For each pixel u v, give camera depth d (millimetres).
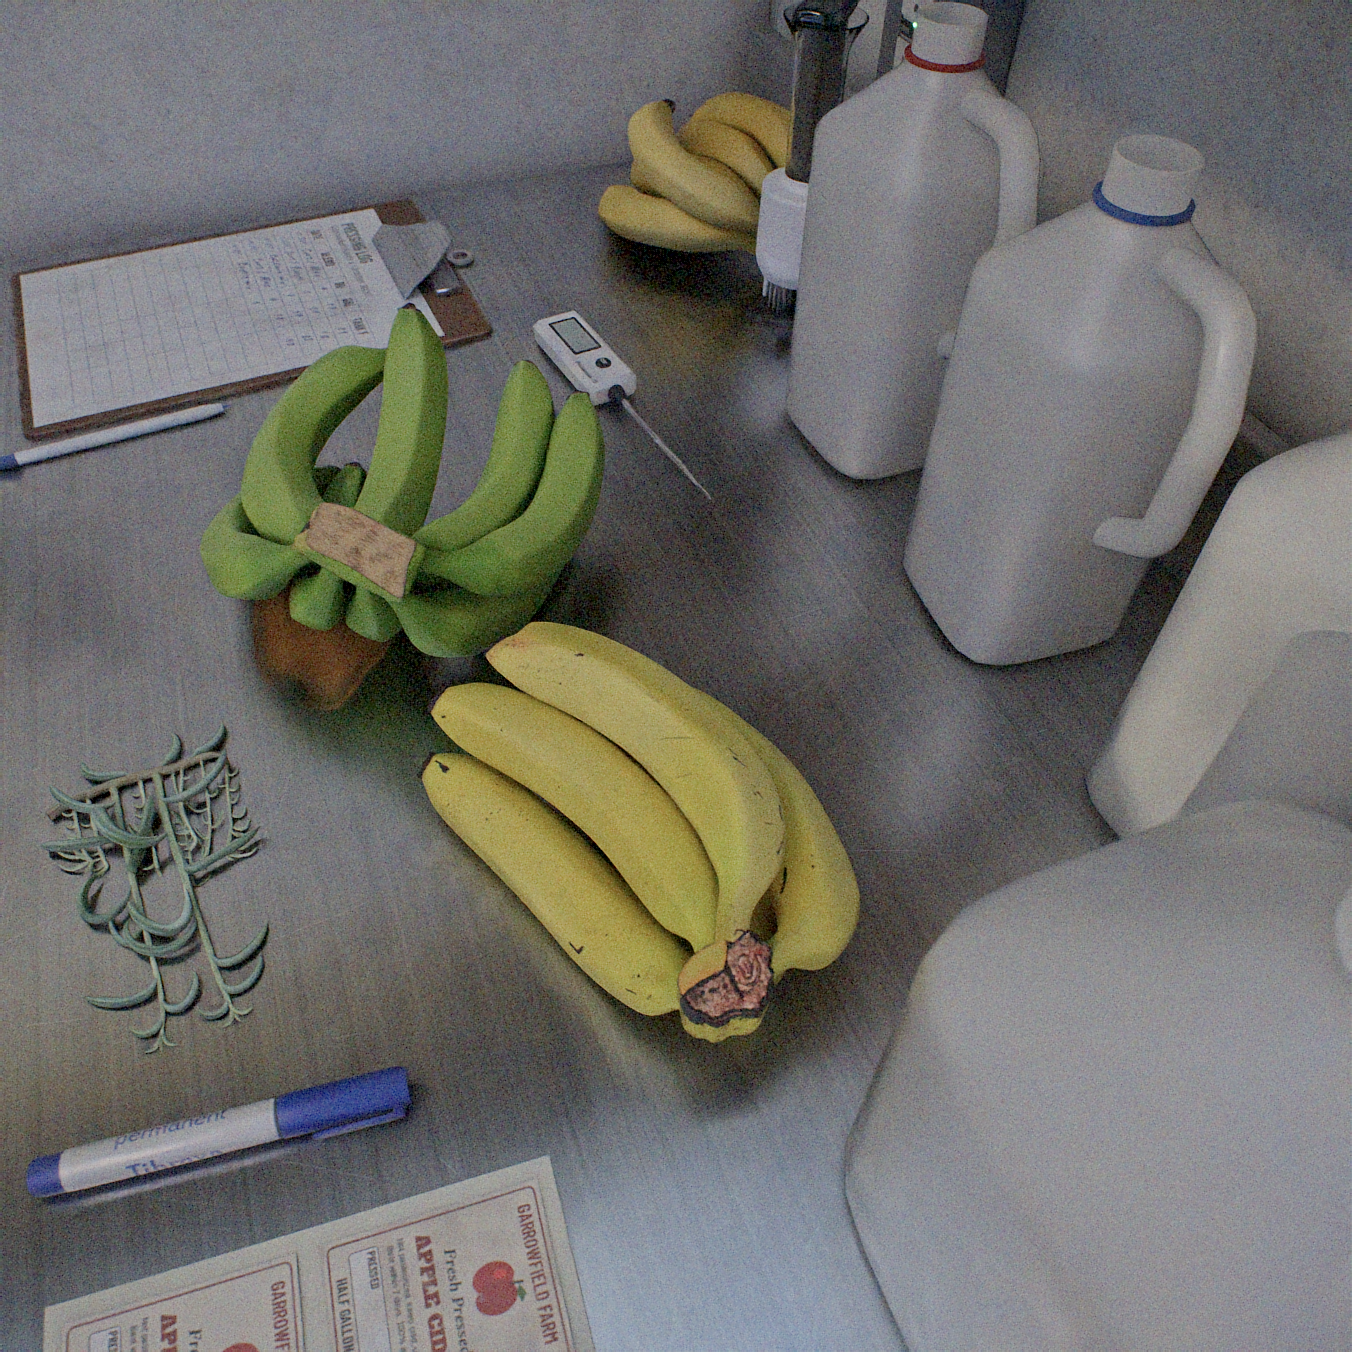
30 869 484
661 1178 403
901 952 465
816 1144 412
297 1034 437
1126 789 524
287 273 825
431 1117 416
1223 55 538
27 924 466
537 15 887
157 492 657
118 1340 362
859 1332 370
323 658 570
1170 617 602
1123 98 607
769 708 553
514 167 971
